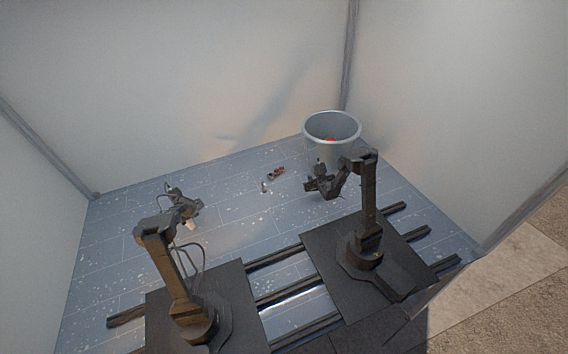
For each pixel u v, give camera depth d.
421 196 1.176
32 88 0.974
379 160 1.375
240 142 1.498
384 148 1.345
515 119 0.740
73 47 0.938
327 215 1.148
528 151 0.736
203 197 1.295
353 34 1.276
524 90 0.700
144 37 0.994
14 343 0.736
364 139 1.494
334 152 1.154
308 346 1.553
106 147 1.223
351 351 1.516
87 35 0.930
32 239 0.912
